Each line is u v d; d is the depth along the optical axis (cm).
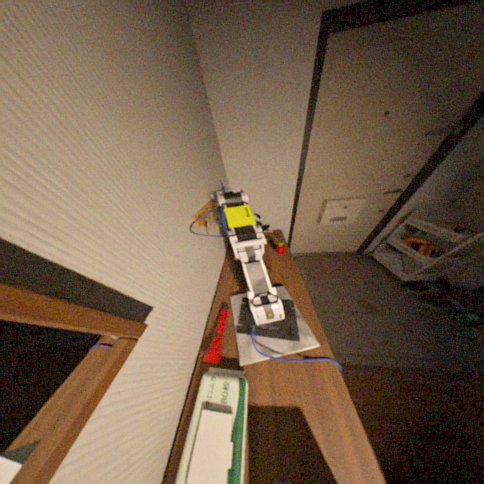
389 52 60.0
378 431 60.5
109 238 18.2
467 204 99.1
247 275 34.9
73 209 14.9
